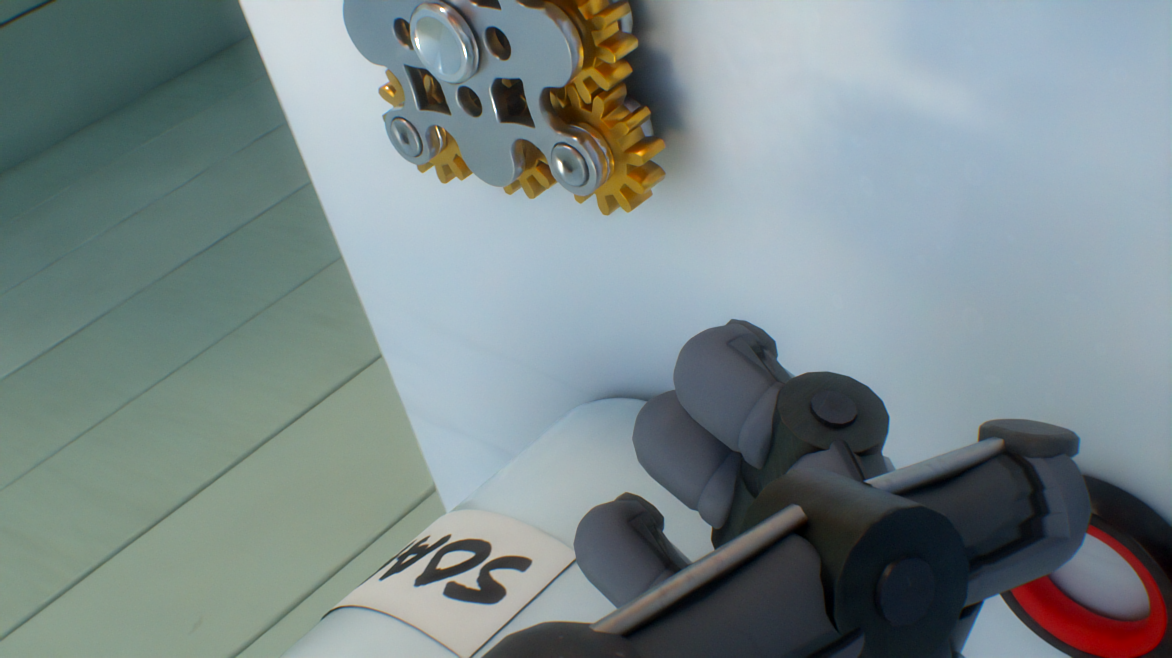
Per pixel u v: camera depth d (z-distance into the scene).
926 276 0.211
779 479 0.137
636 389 0.271
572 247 0.262
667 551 0.192
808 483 0.134
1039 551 0.135
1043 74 0.181
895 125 0.200
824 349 0.233
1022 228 0.195
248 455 0.605
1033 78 0.183
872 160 0.206
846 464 0.158
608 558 0.190
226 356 0.681
